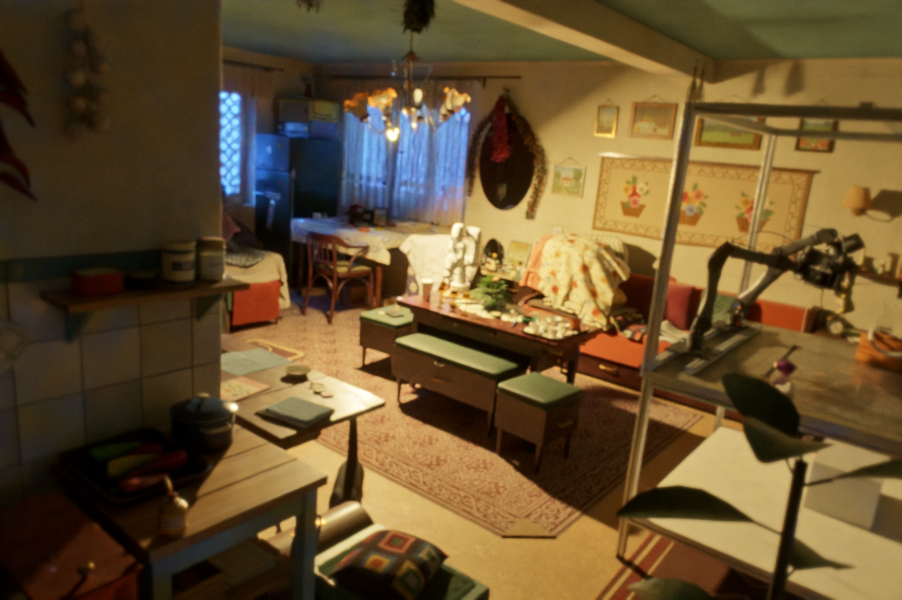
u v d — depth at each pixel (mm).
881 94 4153
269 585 1703
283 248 6821
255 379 2321
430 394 4378
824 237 2817
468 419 4030
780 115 2151
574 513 3075
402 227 6236
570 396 3436
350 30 4797
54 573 1186
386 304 6474
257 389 2223
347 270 5726
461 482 3269
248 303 5297
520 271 5787
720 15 3320
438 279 5252
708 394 2421
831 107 2060
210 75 1760
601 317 4744
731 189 4780
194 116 1750
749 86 4621
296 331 5503
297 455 3411
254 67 6680
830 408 2306
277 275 5589
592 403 4466
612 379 4867
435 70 6318
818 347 3114
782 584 751
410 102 4152
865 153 4248
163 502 1387
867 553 2547
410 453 3527
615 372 4844
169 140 1711
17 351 1513
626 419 4241
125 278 1687
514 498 3162
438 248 5269
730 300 4664
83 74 1479
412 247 5445
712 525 2652
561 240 5012
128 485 1481
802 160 4477
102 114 1531
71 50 1455
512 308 4411
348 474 2745
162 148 1701
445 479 3285
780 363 2628
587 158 5459
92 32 1474
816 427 2220
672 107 4955
